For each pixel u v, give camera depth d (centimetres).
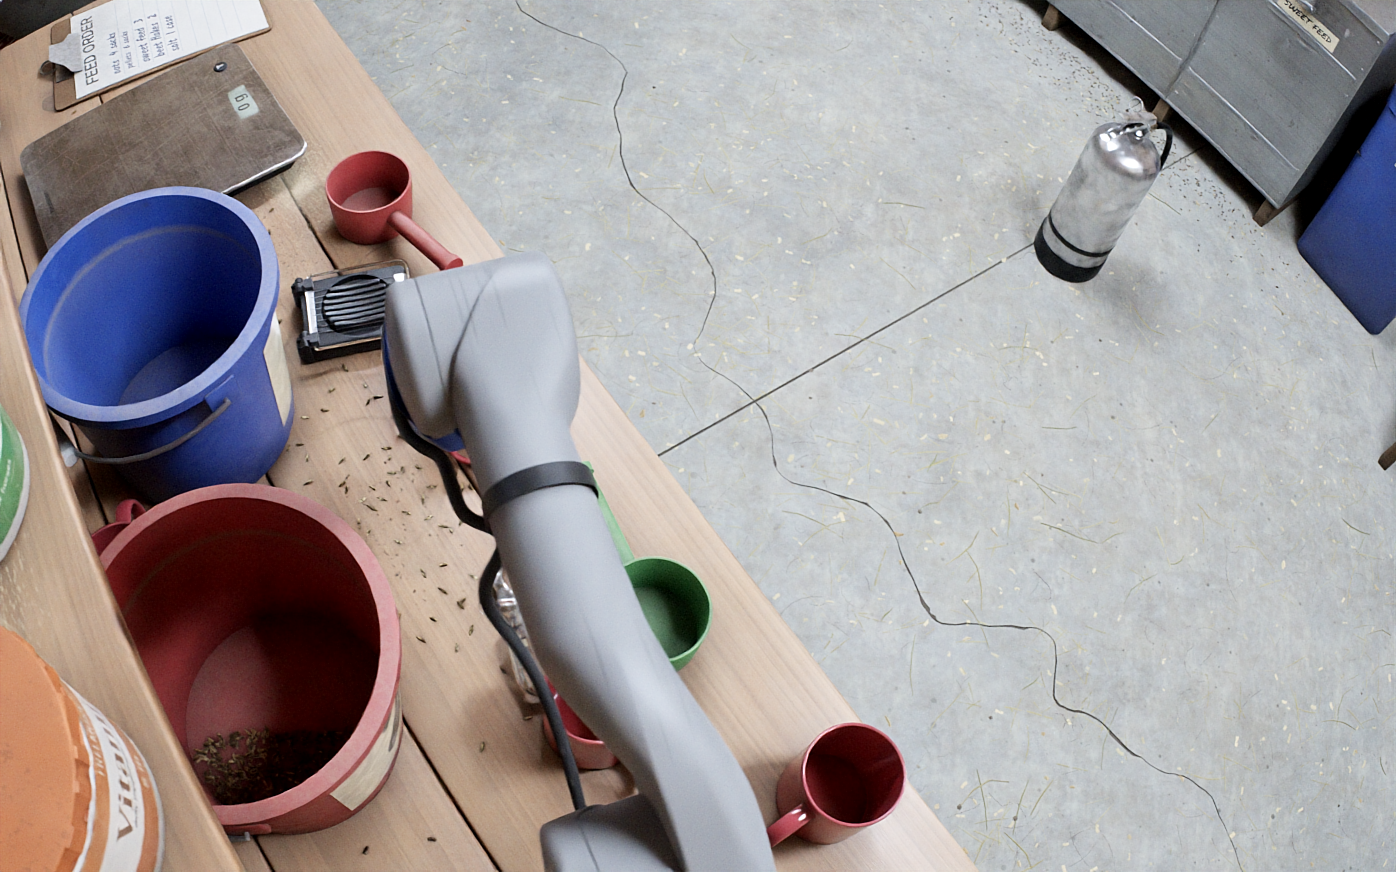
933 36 280.5
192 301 91.4
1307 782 175.8
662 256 224.7
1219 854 167.2
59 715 36.6
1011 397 216.1
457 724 80.8
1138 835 168.7
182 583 72.0
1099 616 191.5
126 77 114.6
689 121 248.2
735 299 220.8
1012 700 180.8
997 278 233.5
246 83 111.8
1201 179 265.5
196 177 103.5
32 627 50.5
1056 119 268.3
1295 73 222.6
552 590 33.8
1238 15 229.2
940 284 230.2
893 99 262.4
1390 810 172.7
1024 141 261.0
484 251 105.7
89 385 84.8
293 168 109.2
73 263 78.5
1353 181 226.8
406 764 78.5
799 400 209.3
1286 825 170.7
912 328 222.5
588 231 226.1
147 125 107.1
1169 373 225.7
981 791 171.3
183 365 94.0
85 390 83.9
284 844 73.6
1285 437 220.9
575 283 218.2
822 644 183.0
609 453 95.2
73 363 81.6
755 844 32.8
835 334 219.0
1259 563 201.8
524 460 36.7
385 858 74.3
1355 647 193.2
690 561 90.6
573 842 33.2
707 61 261.3
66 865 34.3
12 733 35.7
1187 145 272.8
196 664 78.6
